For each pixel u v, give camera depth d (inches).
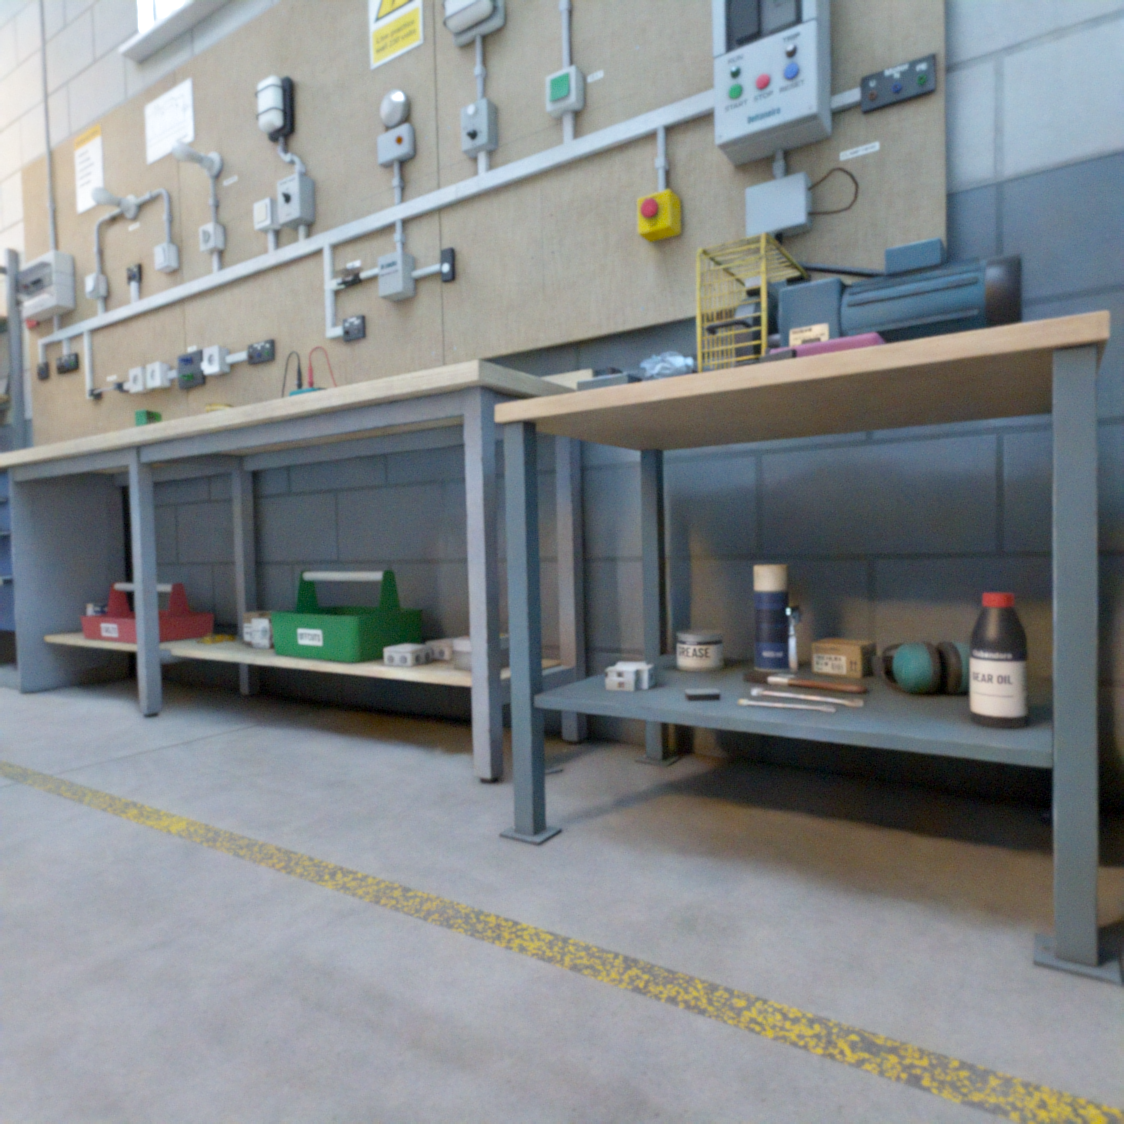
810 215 58.61
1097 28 50.20
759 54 56.51
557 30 70.99
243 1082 27.23
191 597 110.69
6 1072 28.06
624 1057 28.07
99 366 119.20
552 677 68.10
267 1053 28.77
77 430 123.86
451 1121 25.14
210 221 101.77
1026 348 32.80
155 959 35.65
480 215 76.83
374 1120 25.26
